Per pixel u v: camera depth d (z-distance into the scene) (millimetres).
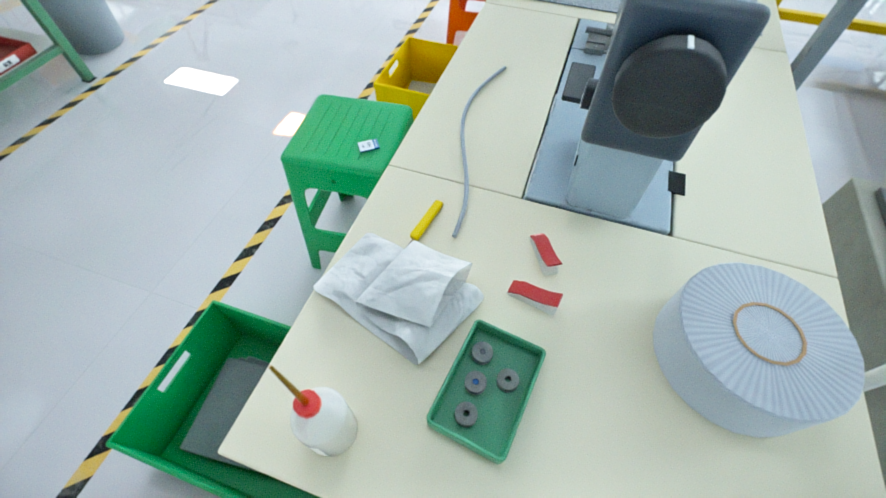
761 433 361
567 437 373
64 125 1773
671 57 298
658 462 361
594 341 424
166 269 1365
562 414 384
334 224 1473
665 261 480
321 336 426
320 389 332
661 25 318
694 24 311
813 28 2242
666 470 358
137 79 1963
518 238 498
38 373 1169
